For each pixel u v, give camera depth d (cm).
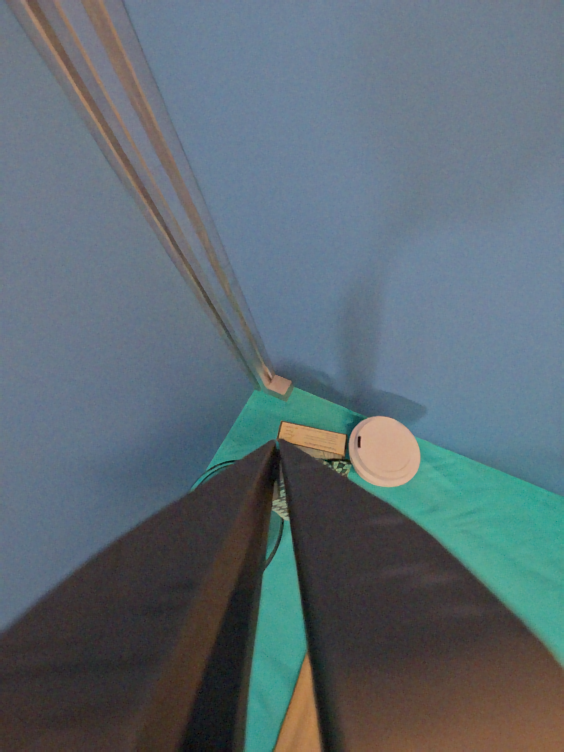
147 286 24.1
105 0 12.7
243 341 35.7
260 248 23.8
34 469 20.6
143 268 23.1
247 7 11.5
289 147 15.5
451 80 10.5
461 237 15.2
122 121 15.0
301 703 29.9
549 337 17.8
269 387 49.4
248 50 12.7
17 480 19.8
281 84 13.2
